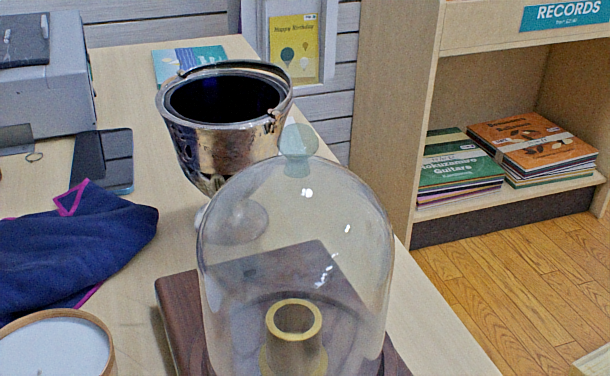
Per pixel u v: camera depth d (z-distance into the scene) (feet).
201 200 2.174
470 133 7.009
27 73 2.375
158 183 2.262
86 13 5.295
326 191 2.238
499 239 6.549
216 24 5.741
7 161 2.375
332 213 2.121
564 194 6.727
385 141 6.067
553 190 6.473
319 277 1.695
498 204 6.291
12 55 2.454
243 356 1.454
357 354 1.465
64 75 2.392
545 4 5.058
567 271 6.127
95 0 5.264
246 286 1.659
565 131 6.965
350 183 2.287
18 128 2.432
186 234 2.006
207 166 1.751
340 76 6.501
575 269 6.155
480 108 7.323
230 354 1.458
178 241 1.974
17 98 2.377
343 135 6.924
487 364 1.570
